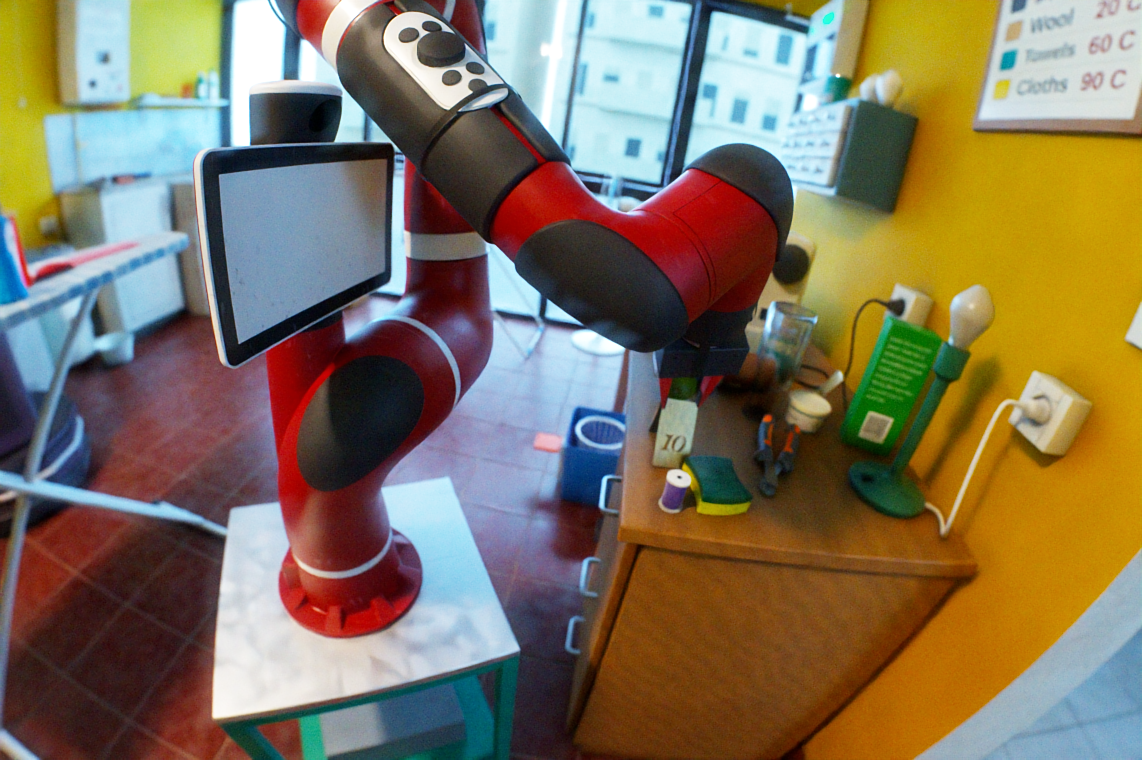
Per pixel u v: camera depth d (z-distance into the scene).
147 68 1.923
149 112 2.054
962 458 0.641
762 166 0.296
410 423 0.422
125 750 0.591
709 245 0.275
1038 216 0.517
